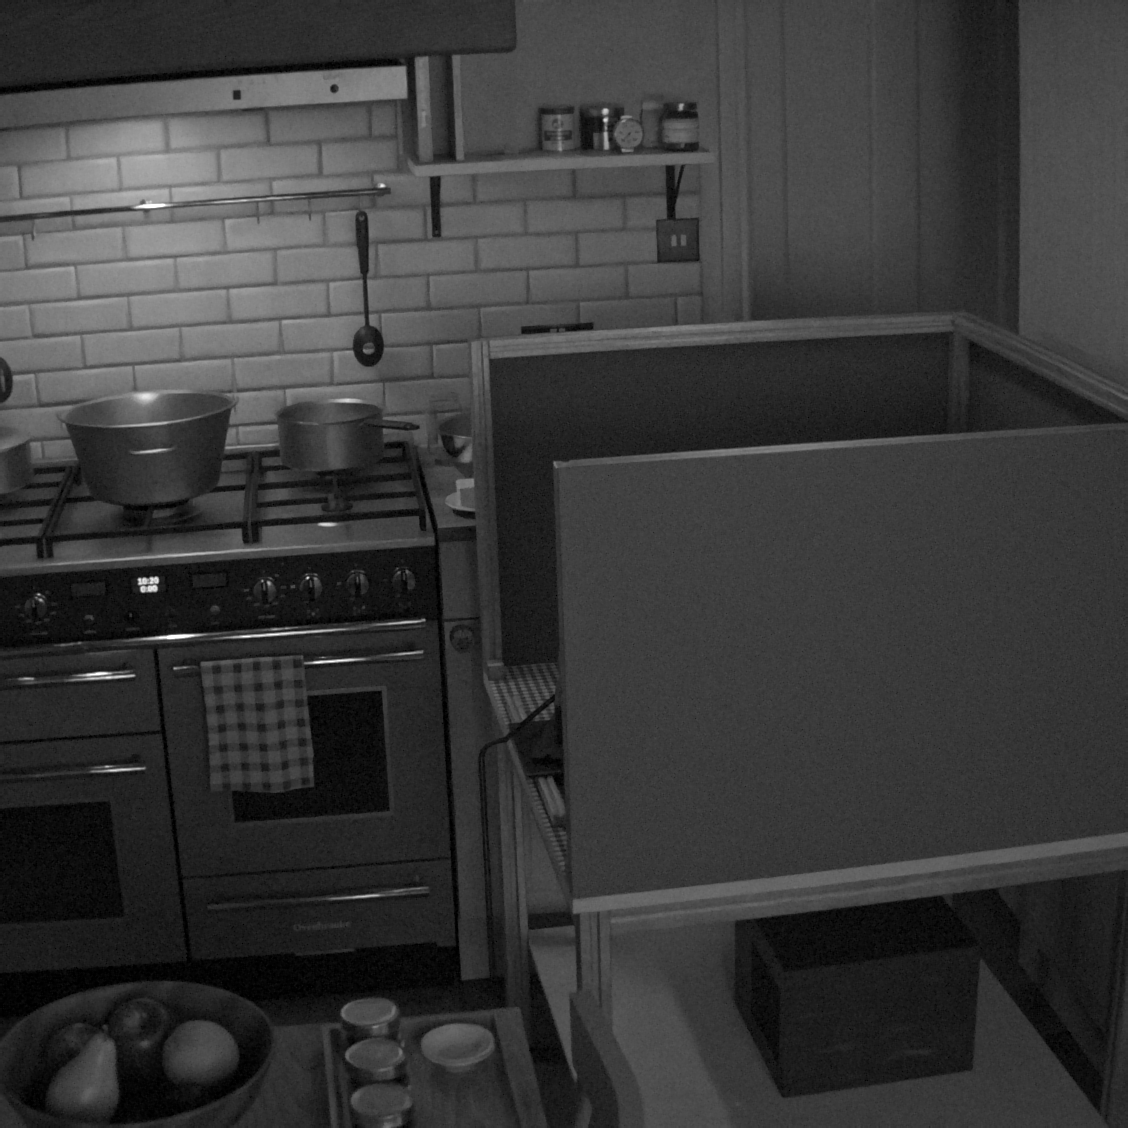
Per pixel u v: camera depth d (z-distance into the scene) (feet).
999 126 13.664
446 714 11.883
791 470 7.852
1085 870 8.665
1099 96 9.615
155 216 12.560
